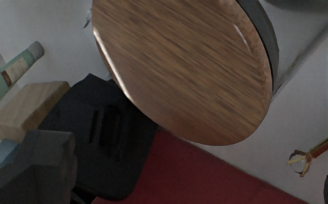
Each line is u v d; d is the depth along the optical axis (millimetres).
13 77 465
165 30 174
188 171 448
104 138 376
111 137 382
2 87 456
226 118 197
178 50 179
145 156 391
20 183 99
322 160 395
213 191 438
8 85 463
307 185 431
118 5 176
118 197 343
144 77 204
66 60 484
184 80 192
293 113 370
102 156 361
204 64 178
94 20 191
